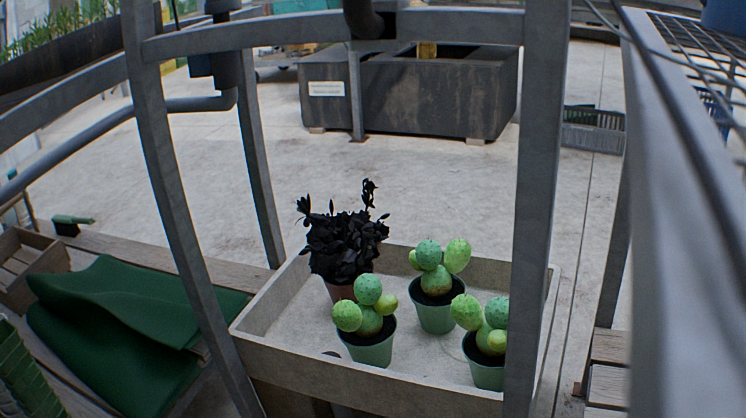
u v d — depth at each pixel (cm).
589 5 36.8
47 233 118.9
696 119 20.4
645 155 16.9
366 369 74.3
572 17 176.8
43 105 37.7
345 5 35.4
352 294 91.0
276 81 335.1
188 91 337.8
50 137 286.2
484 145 225.0
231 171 202.8
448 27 38.9
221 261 109.2
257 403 85.3
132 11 41.6
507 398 62.5
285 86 320.5
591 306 135.3
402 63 209.0
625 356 89.4
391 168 202.9
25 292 86.4
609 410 79.2
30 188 202.5
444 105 216.9
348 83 219.4
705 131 19.1
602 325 97.0
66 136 279.9
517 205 46.8
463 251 87.6
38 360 75.4
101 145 249.2
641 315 12.7
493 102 211.9
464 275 103.2
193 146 231.7
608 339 93.0
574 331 127.1
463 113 217.3
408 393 74.6
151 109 50.0
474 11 37.8
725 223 10.2
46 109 38.4
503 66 208.8
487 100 211.5
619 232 84.8
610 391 82.5
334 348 88.5
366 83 217.8
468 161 209.8
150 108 49.7
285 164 207.3
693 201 13.7
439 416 76.2
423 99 217.2
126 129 270.9
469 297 76.0
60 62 45.2
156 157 53.3
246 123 88.1
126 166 215.4
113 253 110.4
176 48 44.4
